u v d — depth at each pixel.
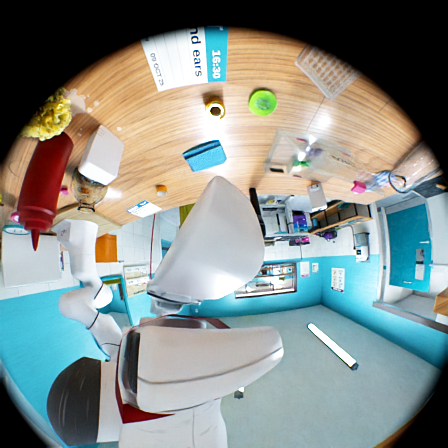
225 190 0.056
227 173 0.266
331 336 1.462
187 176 0.260
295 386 0.880
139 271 1.403
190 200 0.394
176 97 0.066
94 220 0.303
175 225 2.801
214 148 0.168
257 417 0.650
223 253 0.051
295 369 1.116
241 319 2.873
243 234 0.054
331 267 2.314
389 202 0.966
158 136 0.125
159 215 1.910
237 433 0.525
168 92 0.056
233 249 0.052
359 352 0.897
